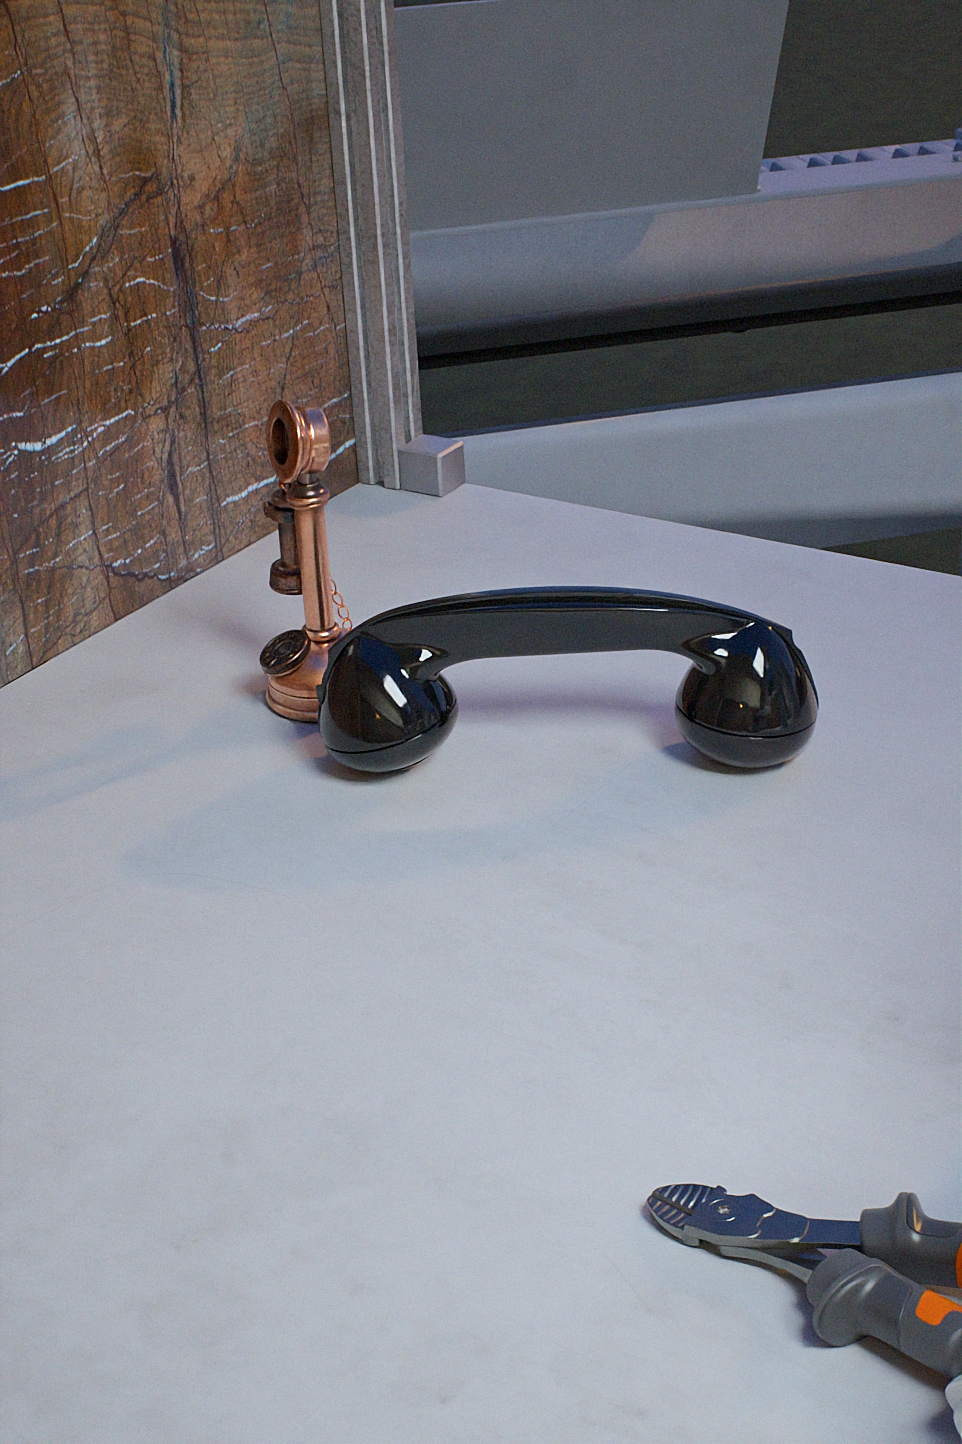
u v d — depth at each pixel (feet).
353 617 3.791
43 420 3.563
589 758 3.305
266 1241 2.372
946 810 3.123
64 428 3.608
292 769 3.314
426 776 3.277
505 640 3.191
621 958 2.826
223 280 3.873
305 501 3.334
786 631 3.198
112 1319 2.275
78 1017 2.761
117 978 2.835
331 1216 2.404
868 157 7.535
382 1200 2.424
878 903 2.915
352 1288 2.301
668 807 3.164
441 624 3.177
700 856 3.041
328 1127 2.543
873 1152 2.461
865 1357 2.181
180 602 3.878
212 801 3.237
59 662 3.681
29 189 3.429
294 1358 2.214
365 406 4.263
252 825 3.170
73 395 3.610
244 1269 2.334
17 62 3.353
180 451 3.870
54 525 3.636
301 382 4.127
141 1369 2.209
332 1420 2.137
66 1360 2.225
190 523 3.935
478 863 3.049
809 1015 2.698
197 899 2.997
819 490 7.622
